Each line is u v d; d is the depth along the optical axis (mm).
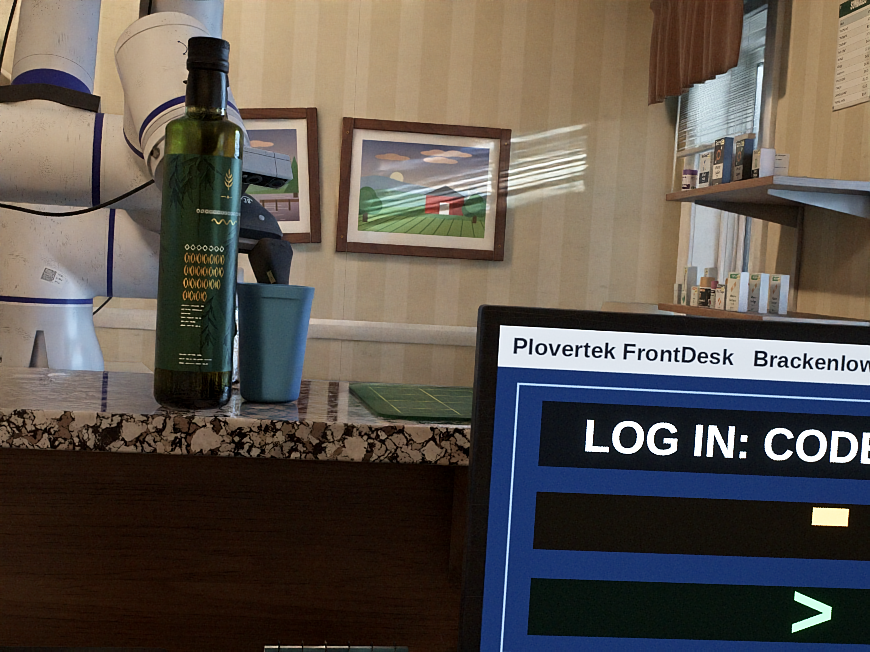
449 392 1120
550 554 796
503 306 786
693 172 3014
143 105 1091
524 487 791
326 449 889
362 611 1074
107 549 1044
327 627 1071
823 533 813
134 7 3710
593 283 3937
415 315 3876
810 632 817
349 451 891
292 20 3768
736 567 809
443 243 3857
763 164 2685
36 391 969
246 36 3755
